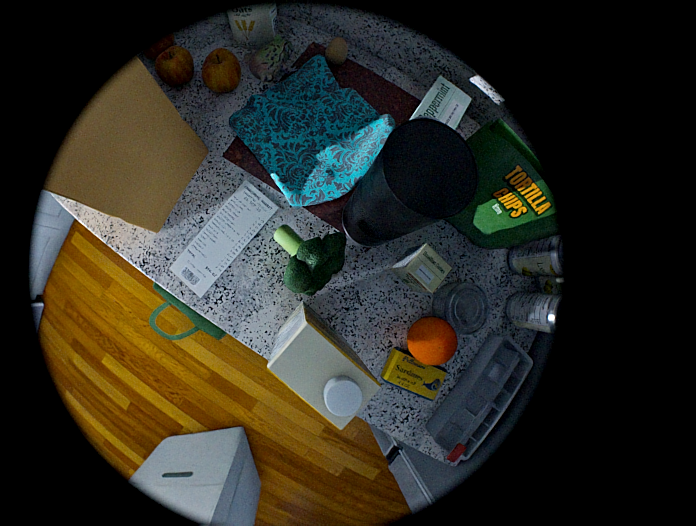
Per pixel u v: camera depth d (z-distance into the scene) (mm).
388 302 403
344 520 1262
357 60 419
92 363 1308
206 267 406
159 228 402
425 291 357
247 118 403
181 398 1298
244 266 406
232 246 407
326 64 391
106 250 1331
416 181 313
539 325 317
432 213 283
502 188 265
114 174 275
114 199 286
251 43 405
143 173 315
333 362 209
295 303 404
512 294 401
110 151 257
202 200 411
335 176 380
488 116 380
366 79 416
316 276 319
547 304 302
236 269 406
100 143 238
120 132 254
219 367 1304
